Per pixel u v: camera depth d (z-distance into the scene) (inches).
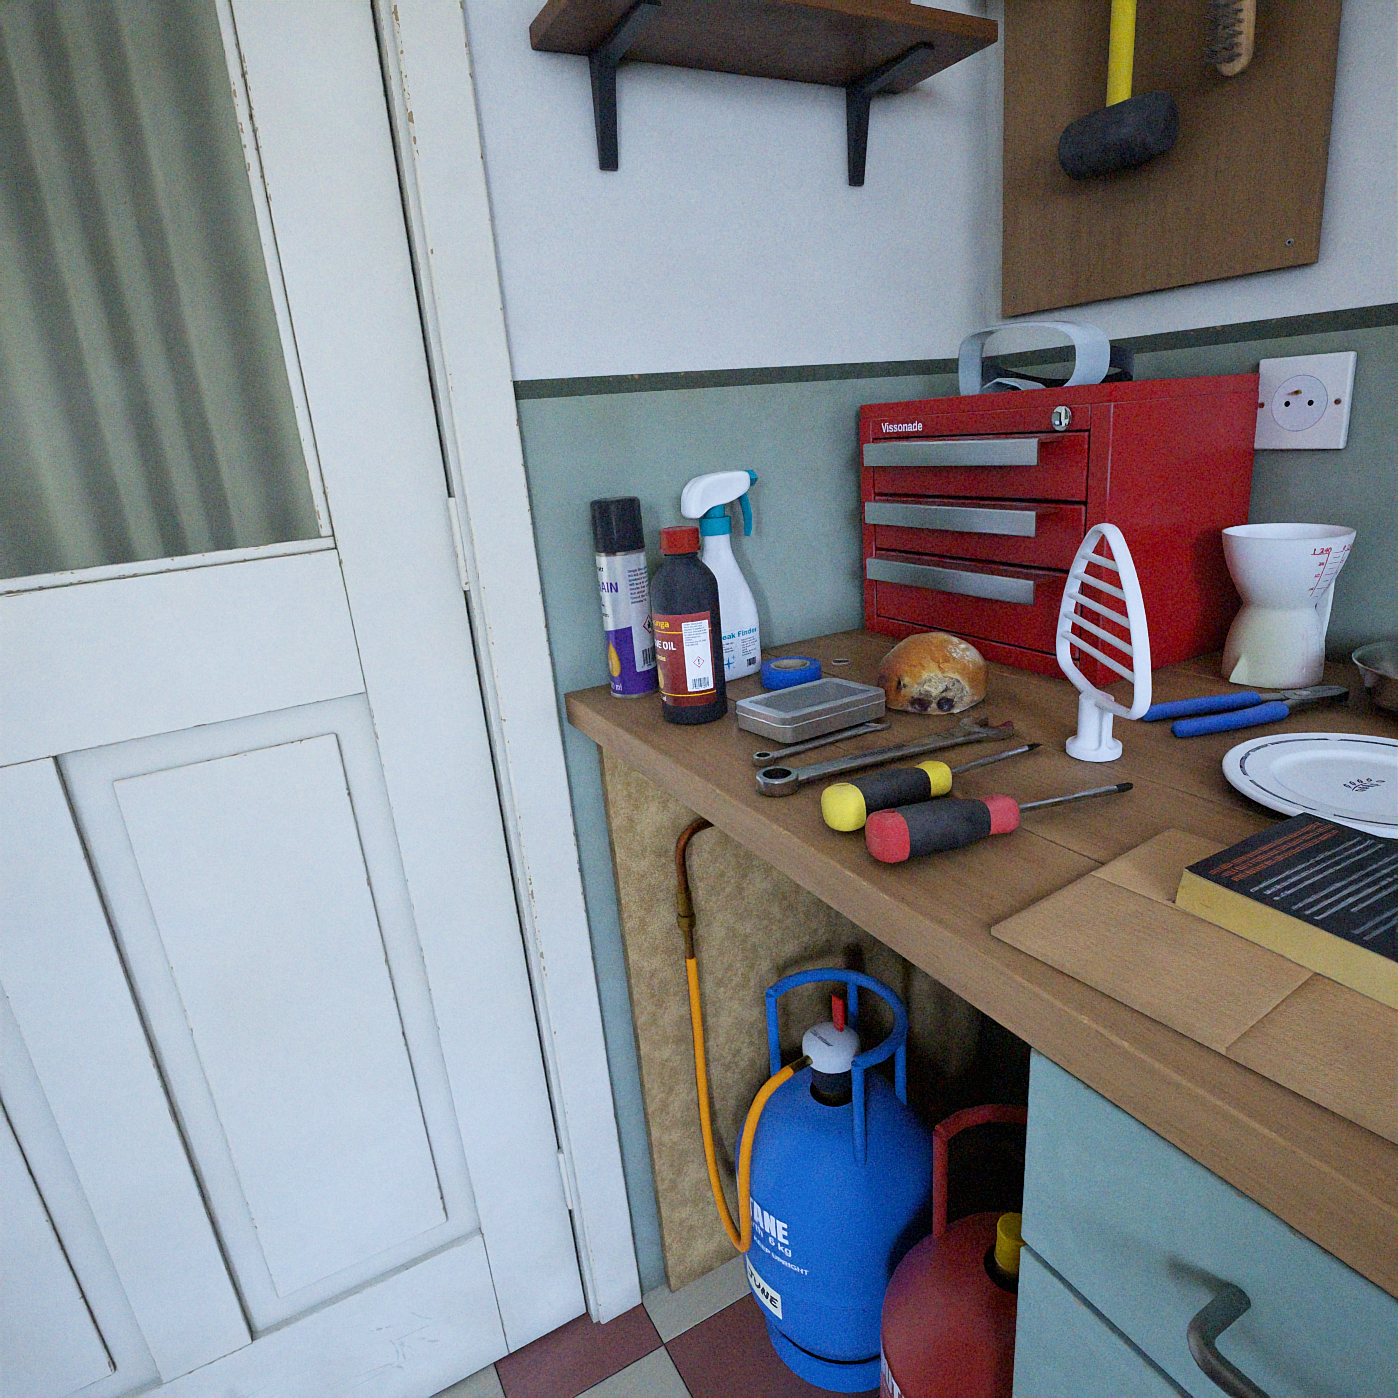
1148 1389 15.87
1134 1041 14.37
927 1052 53.15
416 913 36.51
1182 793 23.03
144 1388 35.59
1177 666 33.56
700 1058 43.02
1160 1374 15.63
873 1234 37.41
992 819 21.14
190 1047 33.70
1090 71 35.17
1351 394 30.09
